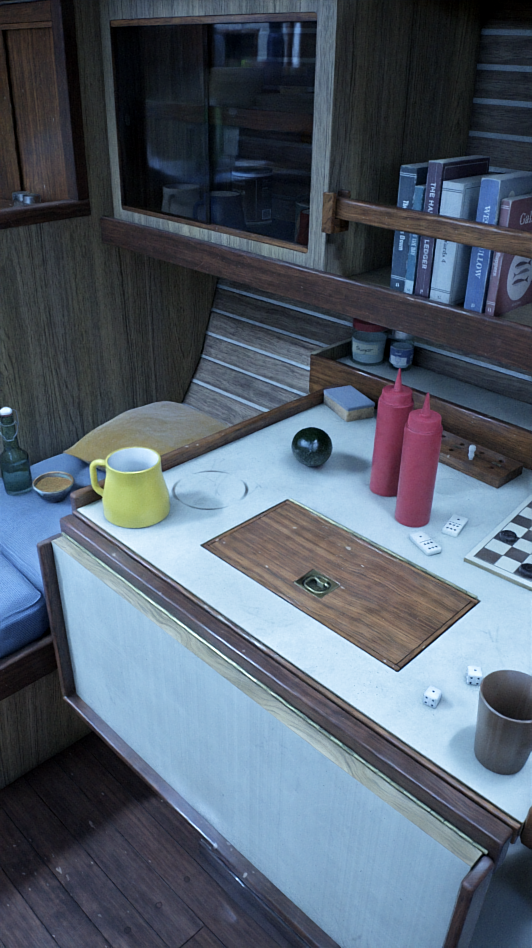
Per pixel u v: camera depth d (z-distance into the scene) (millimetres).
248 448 1305
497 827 669
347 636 891
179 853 1398
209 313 1965
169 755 1056
